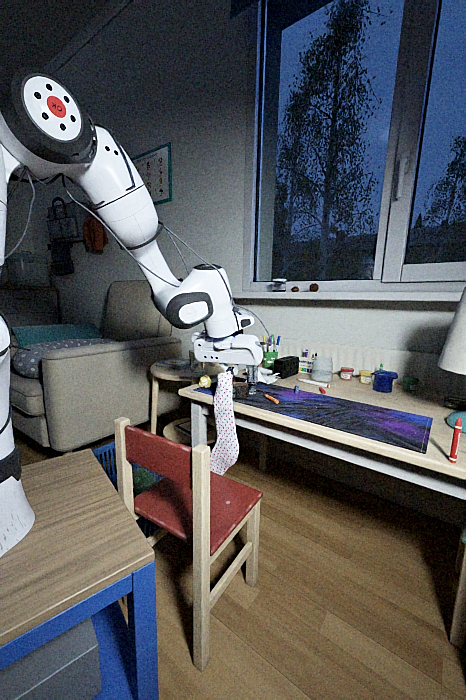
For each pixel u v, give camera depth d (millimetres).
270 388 1018
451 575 928
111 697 521
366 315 1214
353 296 1097
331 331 1308
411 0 1004
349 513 1178
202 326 1759
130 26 1762
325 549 1008
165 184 1760
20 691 450
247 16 1339
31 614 378
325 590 869
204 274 690
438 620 799
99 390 1310
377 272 1169
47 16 1880
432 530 1103
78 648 502
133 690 515
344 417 780
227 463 896
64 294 2705
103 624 632
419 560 976
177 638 743
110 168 519
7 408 475
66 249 2458
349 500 1254
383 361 1144
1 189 430
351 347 1207
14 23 1937
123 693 526
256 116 1391
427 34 974
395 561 970
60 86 409
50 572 434
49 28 1961
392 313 1158
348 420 761
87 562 450
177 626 769
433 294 954
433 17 961
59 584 416
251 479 1383
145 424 1954
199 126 1572
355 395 963
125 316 1809
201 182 1615
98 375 1299
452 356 689
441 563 968
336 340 1300
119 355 1370
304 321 1376
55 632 397
